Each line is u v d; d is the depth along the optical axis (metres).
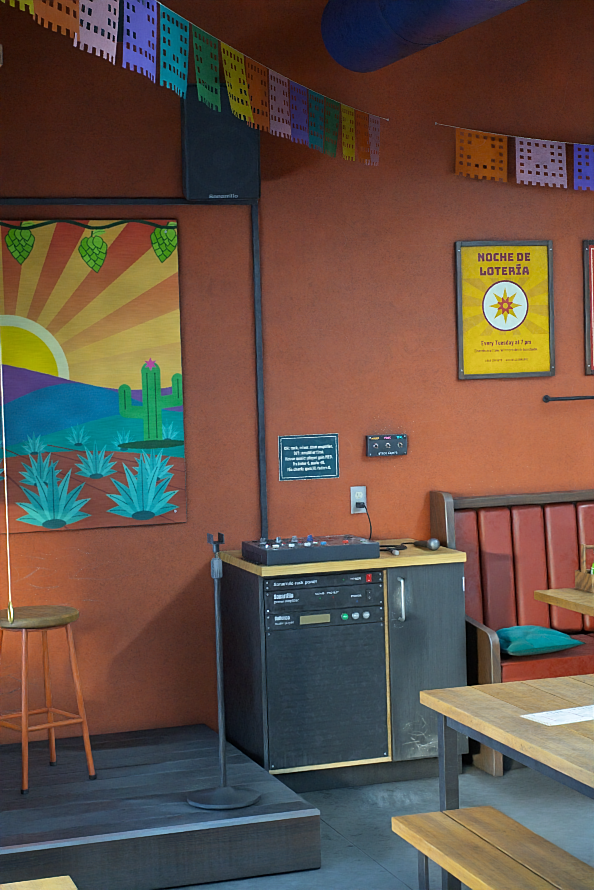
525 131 7.407
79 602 6.868
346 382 7.193
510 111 7.380
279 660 6.559
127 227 6.844
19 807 5.836
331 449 7.181
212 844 5.558
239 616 6.797
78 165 6.789
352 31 6.283
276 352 7.088
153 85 6.872
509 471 7.455
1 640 6.201
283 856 5.639
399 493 7.293
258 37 7.004
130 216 6.865
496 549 7.346
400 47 6.131
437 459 7.343
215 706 7.071
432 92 7.260
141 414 6.896
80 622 6.873
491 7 5.436
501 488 7.446
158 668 6.986
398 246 7.242
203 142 6.635
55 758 6.409
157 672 6.985
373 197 7.196
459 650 6.779
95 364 6.826
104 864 5.446
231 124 6.632
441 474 7.352
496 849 4.357
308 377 7.138
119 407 6.865
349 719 6.663
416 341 7.287
